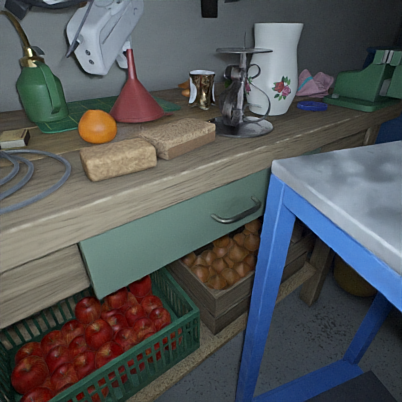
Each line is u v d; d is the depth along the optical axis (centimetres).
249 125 49.9
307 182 27.7
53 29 61.4
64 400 54.1
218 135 48.0
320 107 62.0
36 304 35.4
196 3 78.7
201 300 81.3
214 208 46.0
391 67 61.8
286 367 95.8
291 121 55.4
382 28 145.6
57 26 61.6
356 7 124.4
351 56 139.3
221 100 54.2
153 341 63.9
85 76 69.5
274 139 46.5
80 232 30.2
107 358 64.7
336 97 67.3
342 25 123.9
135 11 50.2
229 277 94.6
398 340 104.4
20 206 28.5
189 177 36.7
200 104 62.7
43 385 65.3
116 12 43.5
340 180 28.1
